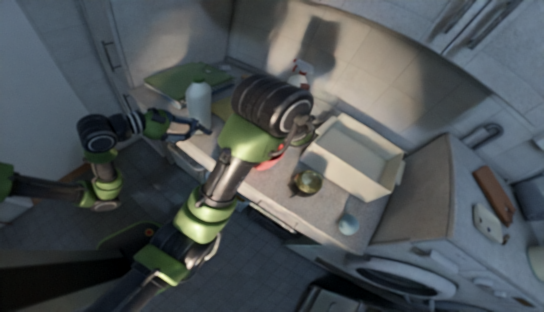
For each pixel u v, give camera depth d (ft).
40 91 1.981
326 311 2.140
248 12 2.288
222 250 3.621
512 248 0.869
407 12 0.766
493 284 0.807
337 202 1.854
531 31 0.427
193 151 2.331
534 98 0.591
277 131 0.639
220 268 3.340
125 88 2.446
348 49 2.017
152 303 2.447
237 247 3.743
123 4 1.228
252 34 2.592
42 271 0.827
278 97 0.561
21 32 1.202
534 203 1.088
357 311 1.772
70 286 0.966
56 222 2.777
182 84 2.208
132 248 2.524
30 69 1.625
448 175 1.361
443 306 1.477
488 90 1.296
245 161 0.726
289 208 1.700
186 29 2.135
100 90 2.869
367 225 1.742
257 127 0.662
